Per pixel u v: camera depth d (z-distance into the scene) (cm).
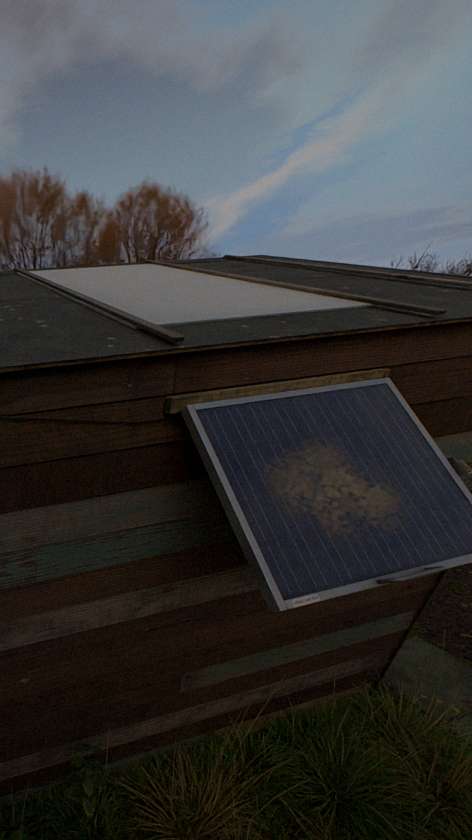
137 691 146.5
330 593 74.0
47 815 157.4
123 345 84.5
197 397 90.3
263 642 151.2
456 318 95.6
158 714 157.0
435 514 83.9
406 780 155.5
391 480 86.2
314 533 79.0
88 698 140.2
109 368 85.1
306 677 173.5
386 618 166.3
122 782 167.8
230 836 143.1
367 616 160.8
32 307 121.3
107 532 105.9
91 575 112.9
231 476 82.2
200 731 172.6
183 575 121.6
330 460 86.6
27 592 110.0
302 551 77.1
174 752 160.6
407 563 78.5
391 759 163.7
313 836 143.2
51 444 89.9
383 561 78.1
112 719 151.3
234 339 85.8
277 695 173.8
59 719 142.4
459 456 126.9
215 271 161.7
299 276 156.5
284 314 103.9
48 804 161.0
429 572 73.5
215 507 111.3
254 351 91.7
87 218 3245.1
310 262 192.6
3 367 75.2
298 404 92.0
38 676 128.3
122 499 102.7
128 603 122.2
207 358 89.6
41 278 159.4
